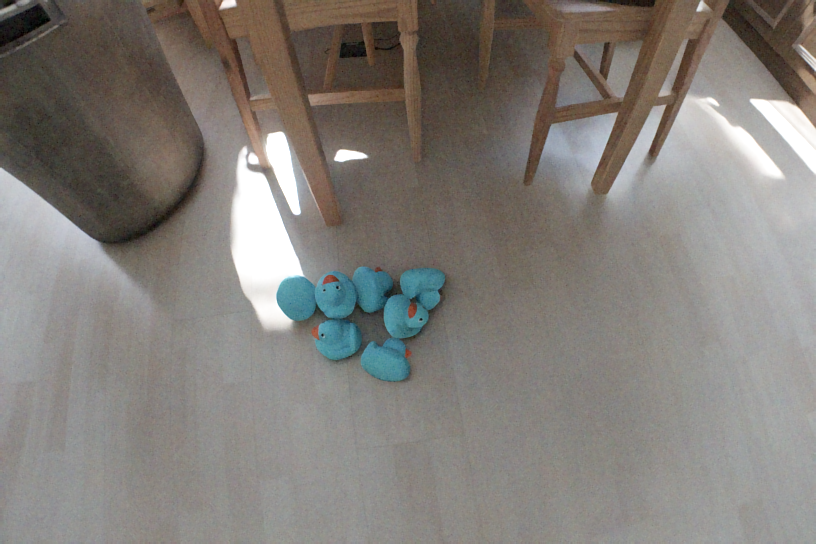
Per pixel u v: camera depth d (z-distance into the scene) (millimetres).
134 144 742
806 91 1084
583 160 999
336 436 736
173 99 830
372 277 793
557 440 721
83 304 862
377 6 637
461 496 684
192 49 1304
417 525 663
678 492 655
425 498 685
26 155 579
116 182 755
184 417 748
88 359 799
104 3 537
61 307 860
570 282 857
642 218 922
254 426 744
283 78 566
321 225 934
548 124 782
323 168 759
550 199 949
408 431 739
